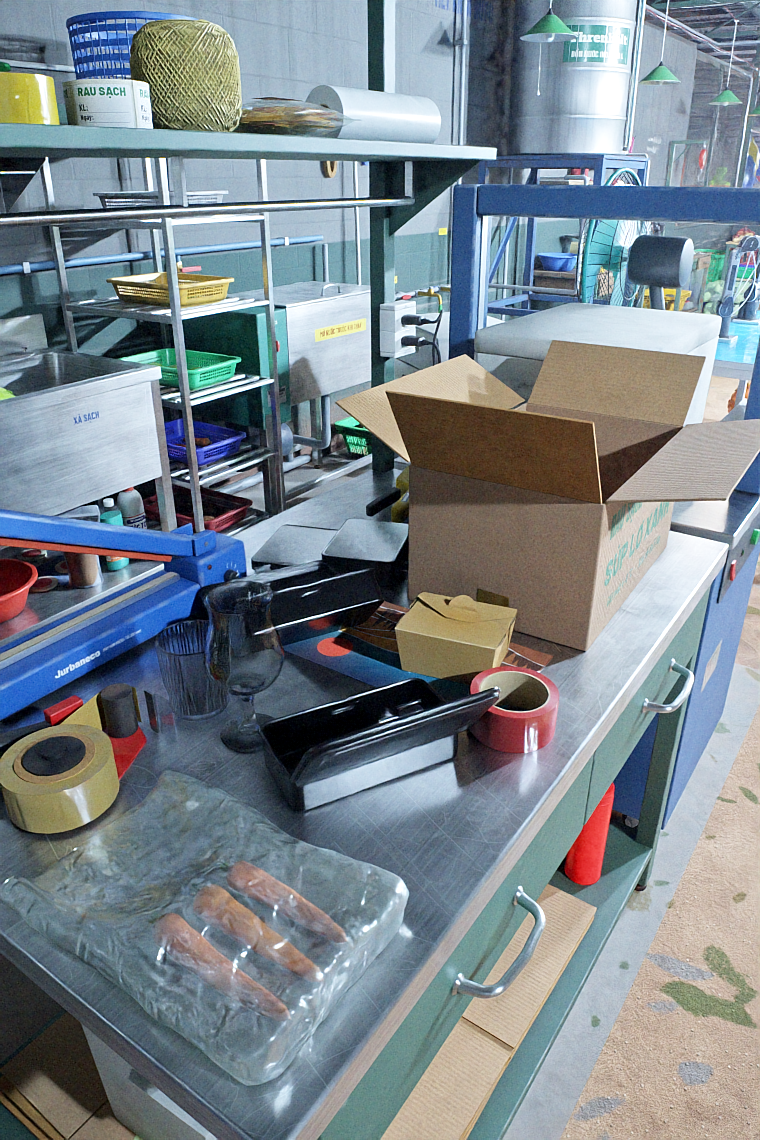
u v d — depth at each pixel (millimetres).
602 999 1489
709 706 1852
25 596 2462
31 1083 1183
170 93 903
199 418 3432
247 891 667
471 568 1113
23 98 749
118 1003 609
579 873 1558
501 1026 1270
